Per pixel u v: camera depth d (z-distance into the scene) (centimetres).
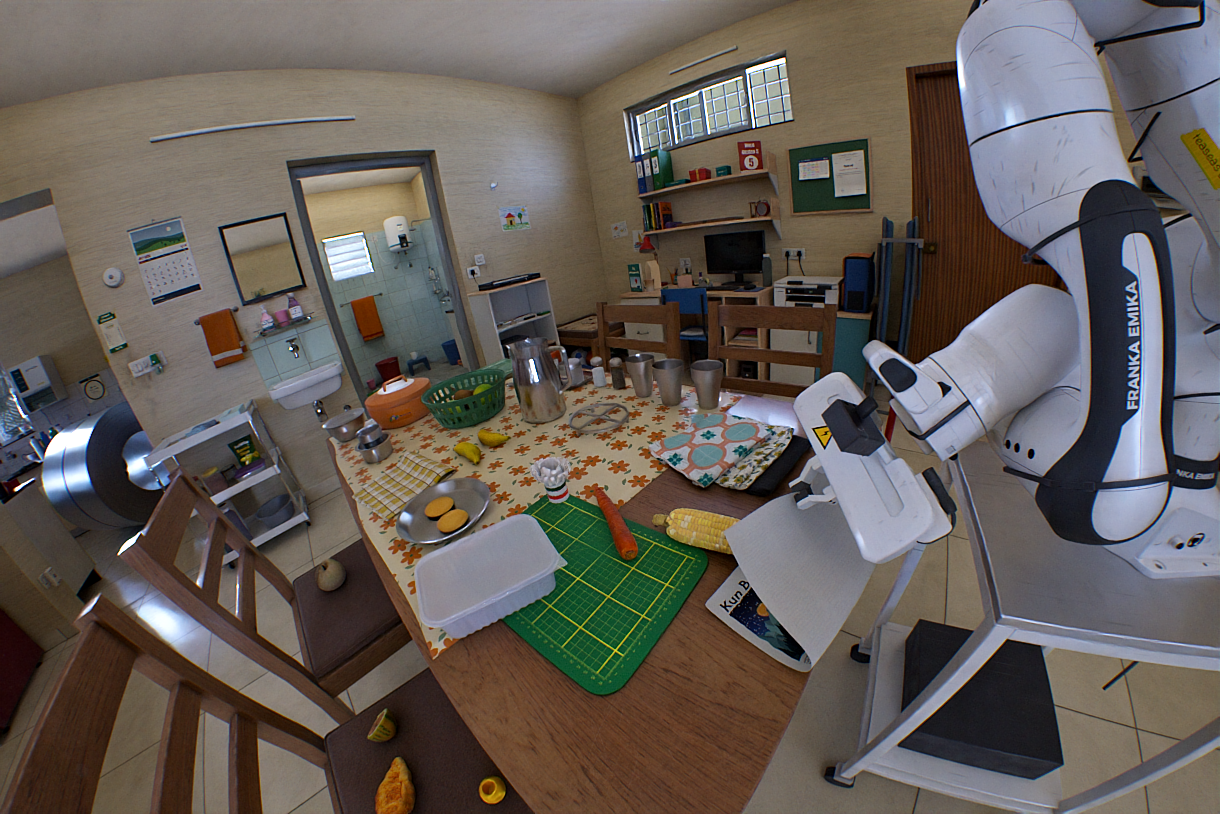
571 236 327.3
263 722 33.5
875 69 148.8
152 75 78.6
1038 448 18.5
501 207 266.7
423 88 194.6
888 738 38.0
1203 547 14.5
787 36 168.8
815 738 64.1
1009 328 19.7
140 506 159.3
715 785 19.6
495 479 65.2
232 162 126.4
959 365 22.8
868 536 26.7
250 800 21.9
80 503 125.0
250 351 157.3
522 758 23.0
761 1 156.4
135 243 99.3
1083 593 20.5
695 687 27.6
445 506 57.5
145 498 164.8
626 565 42.5
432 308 500.3
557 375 84.6
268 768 57.8
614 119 280.8
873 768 43.8
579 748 23.7
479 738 24.6
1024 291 19.6
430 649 33.5
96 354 192.3
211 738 60.6
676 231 294.6
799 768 58.8
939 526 22.9
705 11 169.5
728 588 35.8
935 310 192.7
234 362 147.3
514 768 22.2
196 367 135.2
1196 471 14.5
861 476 29.3
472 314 268.3
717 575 39.2
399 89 183.2
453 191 233.9
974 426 22.2
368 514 58.6
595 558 44.3
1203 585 13.1
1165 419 10.3
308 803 52.2
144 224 100.7
